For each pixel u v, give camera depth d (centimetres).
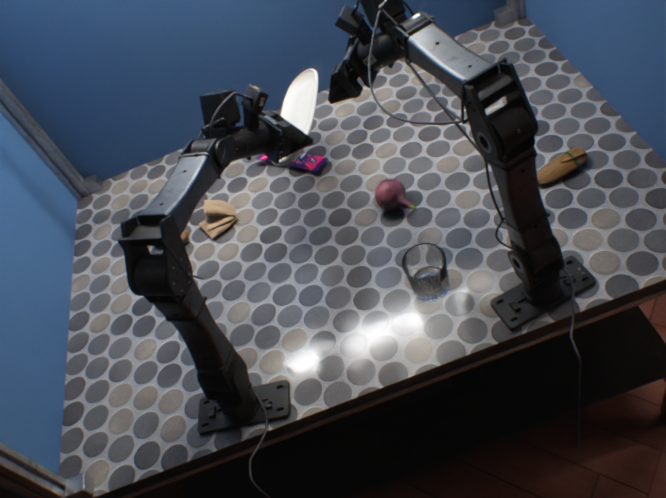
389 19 111.9
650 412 174.8
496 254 127.8
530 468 174.7
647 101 127.6
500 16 172.3
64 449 128.6
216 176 109.0
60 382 137.8
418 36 103.5
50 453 125.0
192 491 174.3
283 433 119.9
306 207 152.3
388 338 122.8
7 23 146.3
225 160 111.2
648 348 162.5
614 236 122.5
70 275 160.4
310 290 135.9
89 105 165.7
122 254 160.9
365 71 120.6
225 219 154.8
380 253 136.7
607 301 114.5
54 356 139.4
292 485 167.2
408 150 154.4
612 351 164.8
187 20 156.0
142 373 135.0
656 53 117.8
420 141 155.1
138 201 172.7
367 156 157.3
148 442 123.8
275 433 119.2
